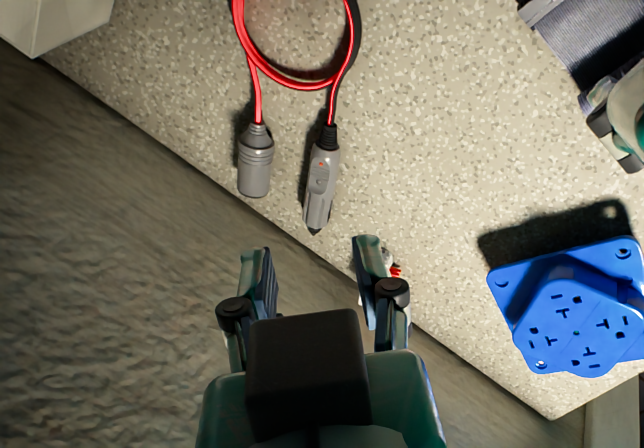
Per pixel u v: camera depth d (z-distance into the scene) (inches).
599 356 16.30
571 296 15.11
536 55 13.07
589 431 22.43
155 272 15.29
